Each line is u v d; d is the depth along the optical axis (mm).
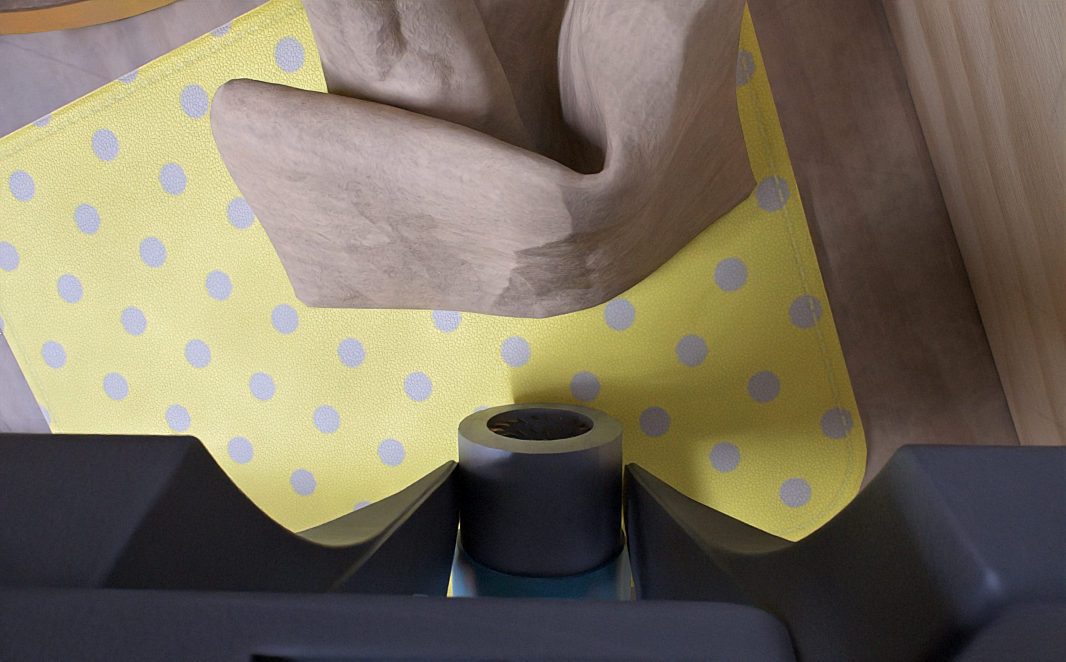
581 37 99
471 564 138
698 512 102
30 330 184
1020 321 138
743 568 72
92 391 185
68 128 170
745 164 142
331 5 102
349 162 113
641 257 133
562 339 165
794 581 58
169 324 178
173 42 166
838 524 50
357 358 173
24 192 175
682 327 160
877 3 145
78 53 170
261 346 176
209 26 164
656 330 161
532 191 96
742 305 157
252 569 52
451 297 156
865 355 161
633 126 89
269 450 182
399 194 113
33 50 171
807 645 56
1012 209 126
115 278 177
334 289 160
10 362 192
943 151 142
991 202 132
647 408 166
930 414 162
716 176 137
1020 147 117
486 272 139
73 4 150
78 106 168
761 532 90
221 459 185
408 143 106
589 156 124
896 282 156
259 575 53
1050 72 103
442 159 104
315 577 65
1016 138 117
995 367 158
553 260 119
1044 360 135
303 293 166
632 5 89
